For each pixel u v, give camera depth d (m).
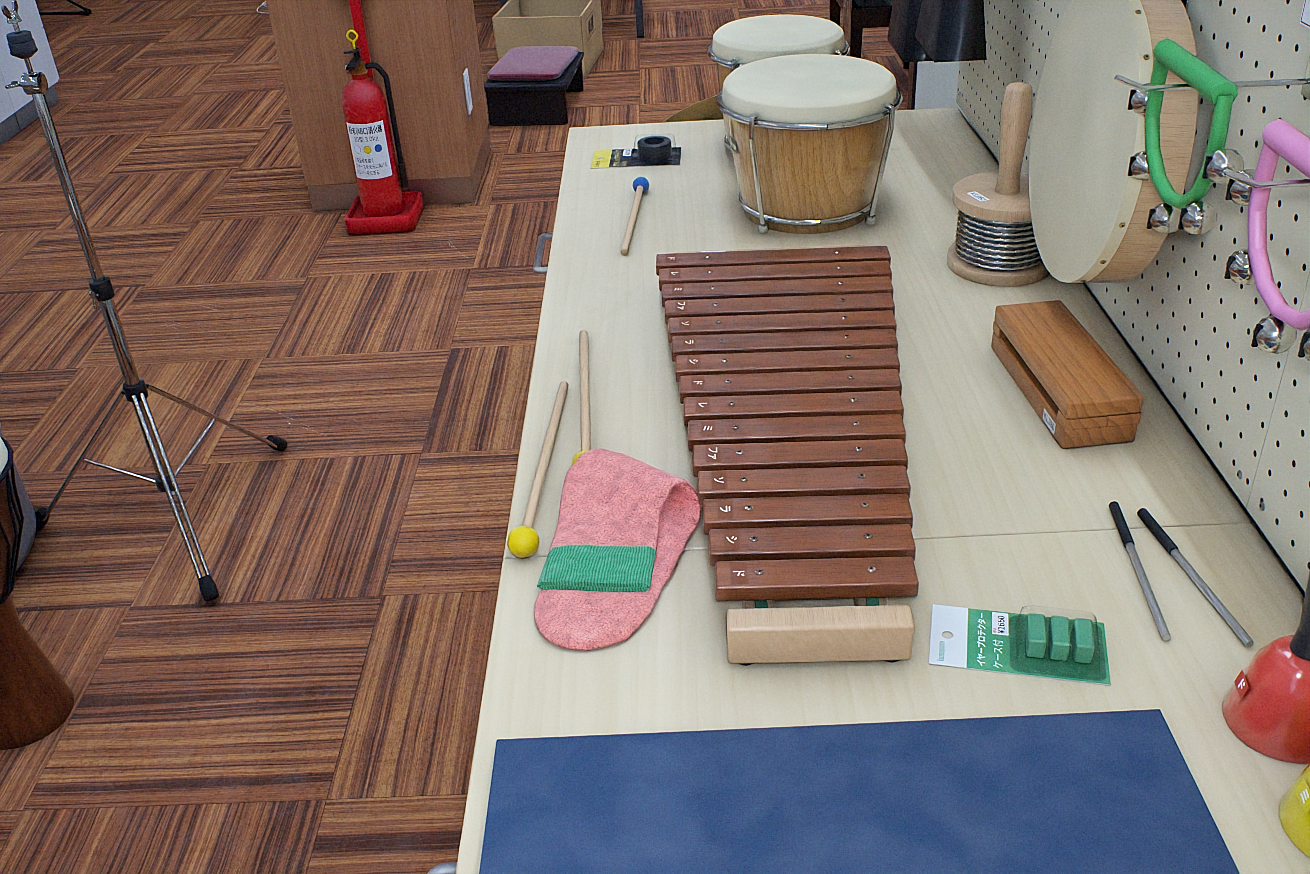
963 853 0.660
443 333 2.916
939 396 1.074
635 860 0.668
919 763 0.715
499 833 0.688
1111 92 0.943
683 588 0.871
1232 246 0.895
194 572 2.178
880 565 0.808
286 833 1.672
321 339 2.923
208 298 3.155
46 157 4.209
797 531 0.844
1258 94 0.843
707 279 1.195
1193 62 0.756
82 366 2.872
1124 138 0.915
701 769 0.720
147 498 2.386
